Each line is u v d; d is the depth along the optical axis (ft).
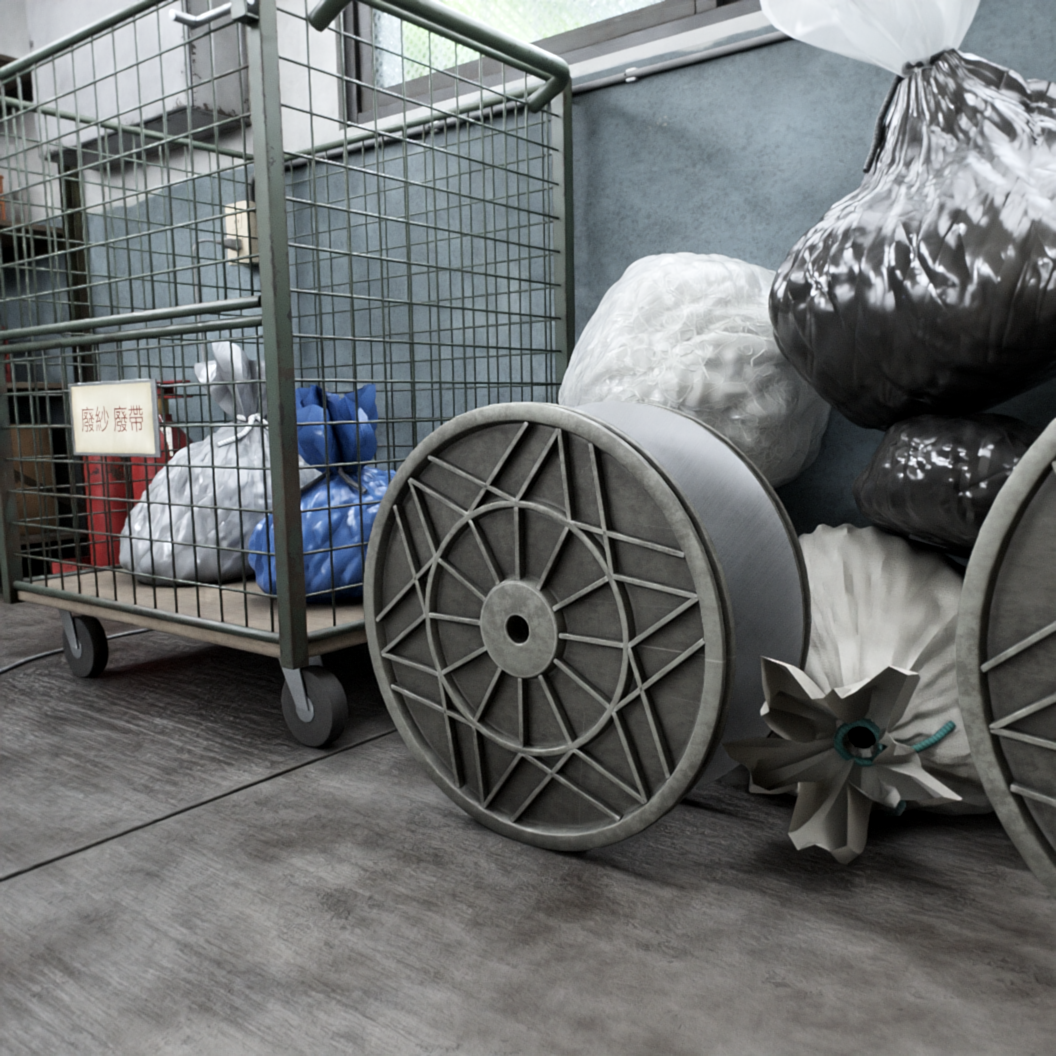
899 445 3.004
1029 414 3.800
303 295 6.345
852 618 3.131
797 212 4.276
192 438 7.293
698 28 4.533
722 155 4.461
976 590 2.184
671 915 2.582
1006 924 2.505
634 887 2.736
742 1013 2.161
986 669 2.196
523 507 2.885
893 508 3.022
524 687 2.977
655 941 2.458
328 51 5.954
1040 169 2.802
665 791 2.679
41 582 5.100
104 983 2.324
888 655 3.022
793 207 4.285
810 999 2.207
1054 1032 2.075
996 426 2.924
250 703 4.547
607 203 4.863
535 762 2.966
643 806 2.734
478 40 3.935
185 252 7.087
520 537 2.916
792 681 2.761
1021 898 2.634
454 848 3.002
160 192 7.195
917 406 3.133
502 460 2.914
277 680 4.929
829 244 3.138
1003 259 2.694
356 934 2.519
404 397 5.883
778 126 4.286
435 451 3.089
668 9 4.647
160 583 4.893
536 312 5.207
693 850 2.957
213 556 4.870
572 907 2.634
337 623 3.969
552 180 4.828
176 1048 2.080
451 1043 2.078
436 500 3.140
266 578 4.296
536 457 2.871
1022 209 2.712
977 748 2.221
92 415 4.334
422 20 3.975
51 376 8.498
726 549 3.077
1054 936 2.445
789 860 2.880
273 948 2.461
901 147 3.151
